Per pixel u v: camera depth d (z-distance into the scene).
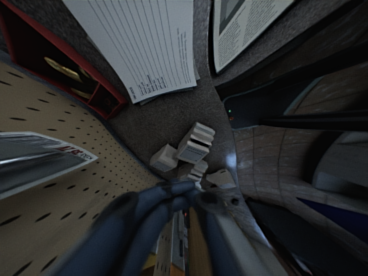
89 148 0.193
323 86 0.768
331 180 1.233
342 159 0.978
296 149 1.114
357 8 0.640
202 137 0.191
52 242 0.154
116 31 0.138
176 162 0.226
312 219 2.059
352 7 0.548
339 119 0.455
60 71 0.177
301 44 0.671
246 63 0.327
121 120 0.252
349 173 1.026
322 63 0.471
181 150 0.180
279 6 0.276
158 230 0.052
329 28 0.656
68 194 0.159
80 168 0.172
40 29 0.151
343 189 1.291
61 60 0.179
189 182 0.073
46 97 0.193
